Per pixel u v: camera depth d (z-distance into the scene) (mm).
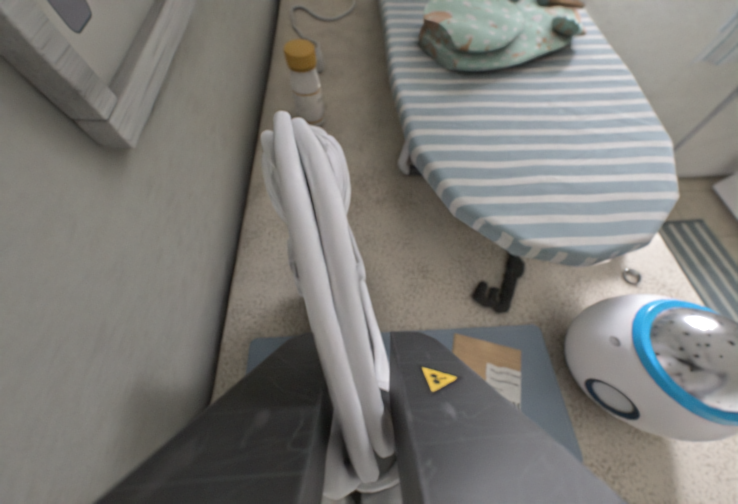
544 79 325
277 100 464
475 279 332
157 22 208
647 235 233
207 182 300
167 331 230
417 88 311
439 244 352
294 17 579
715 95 1172
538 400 274
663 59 1025
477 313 314
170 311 234
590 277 338
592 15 886
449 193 252
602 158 271
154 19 208
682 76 1088
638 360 212
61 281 152
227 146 351
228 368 280
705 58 674
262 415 59
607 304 252
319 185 68
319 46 508
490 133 282
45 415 144
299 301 313
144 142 213
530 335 301
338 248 64
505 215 238
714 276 1355
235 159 374
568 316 316
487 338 299
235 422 57
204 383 282
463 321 309
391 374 90
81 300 162
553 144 278
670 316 214
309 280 60
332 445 77
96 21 170
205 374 284
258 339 291
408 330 303
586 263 230
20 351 134
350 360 65
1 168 130
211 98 316
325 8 600
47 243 146
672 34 953
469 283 330
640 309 228
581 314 271
